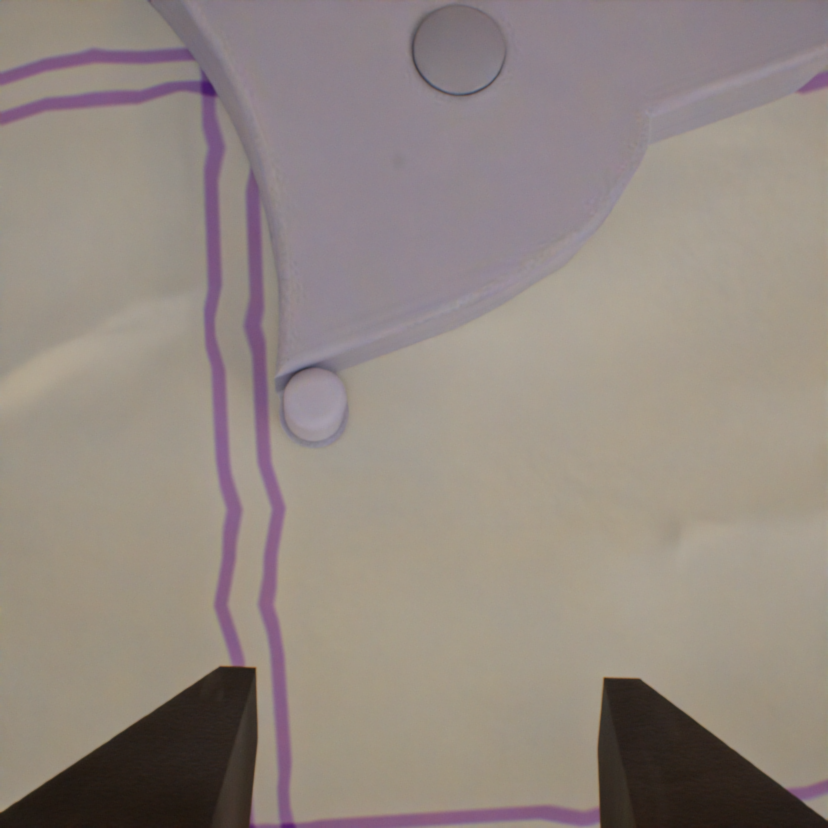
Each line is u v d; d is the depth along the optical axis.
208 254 0.189
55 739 0.185
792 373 0.192
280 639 0.187
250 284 0.189
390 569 0.188
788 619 0.190
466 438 0.189
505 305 0.191
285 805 0.186
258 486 0.188
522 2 0.174
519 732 0.188
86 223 0.189
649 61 0.174
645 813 0.107
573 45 0.174
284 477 0.188
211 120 0.190
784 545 0.191
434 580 0.188
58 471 0.187
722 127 0.193
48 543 0.186
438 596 0.188
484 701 0.188
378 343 0.175
